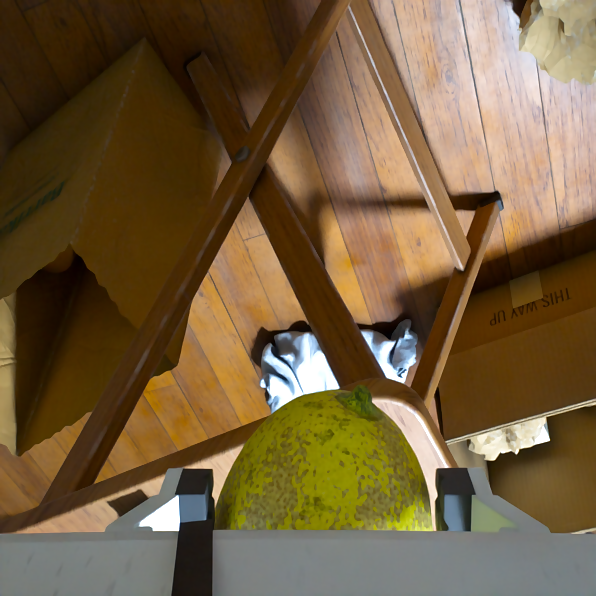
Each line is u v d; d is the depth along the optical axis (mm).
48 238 876
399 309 1314
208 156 1116
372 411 244
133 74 1009
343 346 561
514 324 1195
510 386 1121
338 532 192
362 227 1218
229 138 860
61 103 1136
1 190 1111
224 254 1278
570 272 1199
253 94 1096
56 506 542
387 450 234
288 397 1356
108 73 1080
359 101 1087
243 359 1425
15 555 188
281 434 236
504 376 1133
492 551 183
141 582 177
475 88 1060
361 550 184
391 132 1112
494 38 1017
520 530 205
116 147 929
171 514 226
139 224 934
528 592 171
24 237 925
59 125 1112
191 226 1022
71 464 628
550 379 1094
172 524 227
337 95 1085
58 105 1139
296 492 224
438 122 1096
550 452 1329
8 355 1065
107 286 845
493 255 1227
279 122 784
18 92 1133
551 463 1316
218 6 1025
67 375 1062
